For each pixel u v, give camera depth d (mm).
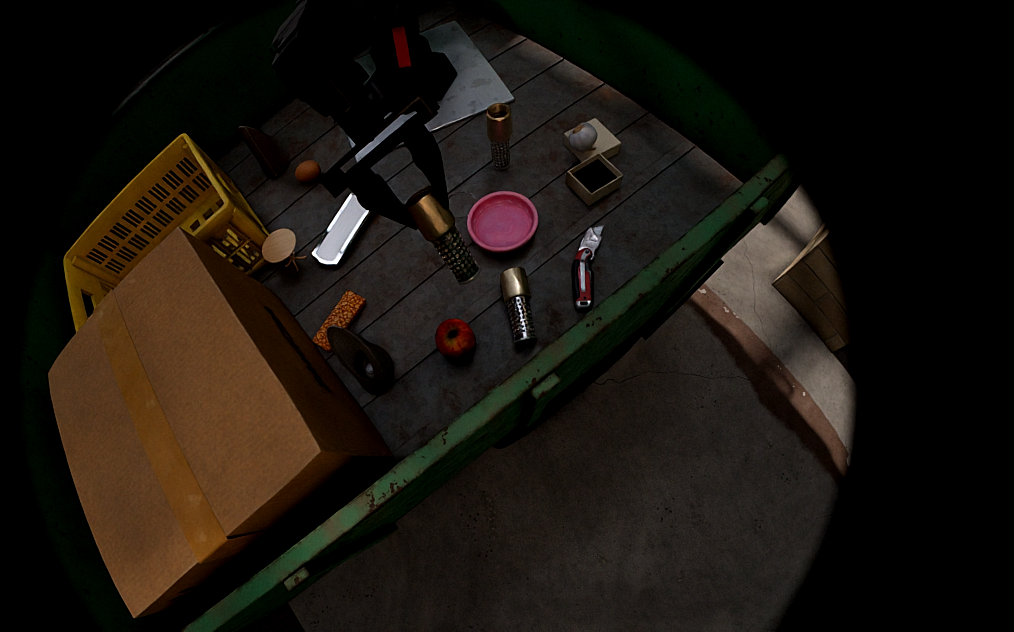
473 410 334
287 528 493
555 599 1007
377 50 721
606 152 636
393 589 1101
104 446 428
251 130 686
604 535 1018
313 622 1125
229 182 763
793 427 962
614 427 1074
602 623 967
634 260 601
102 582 418
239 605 339
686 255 324
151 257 482
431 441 336
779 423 974
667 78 565
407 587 1094
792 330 1016
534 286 630
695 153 622
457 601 1058
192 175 756
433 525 1119
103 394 447
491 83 738
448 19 830
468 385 616
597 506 1038
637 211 621
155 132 719
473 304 642
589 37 630
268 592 339
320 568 353
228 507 374
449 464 412
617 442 1064
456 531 1102
